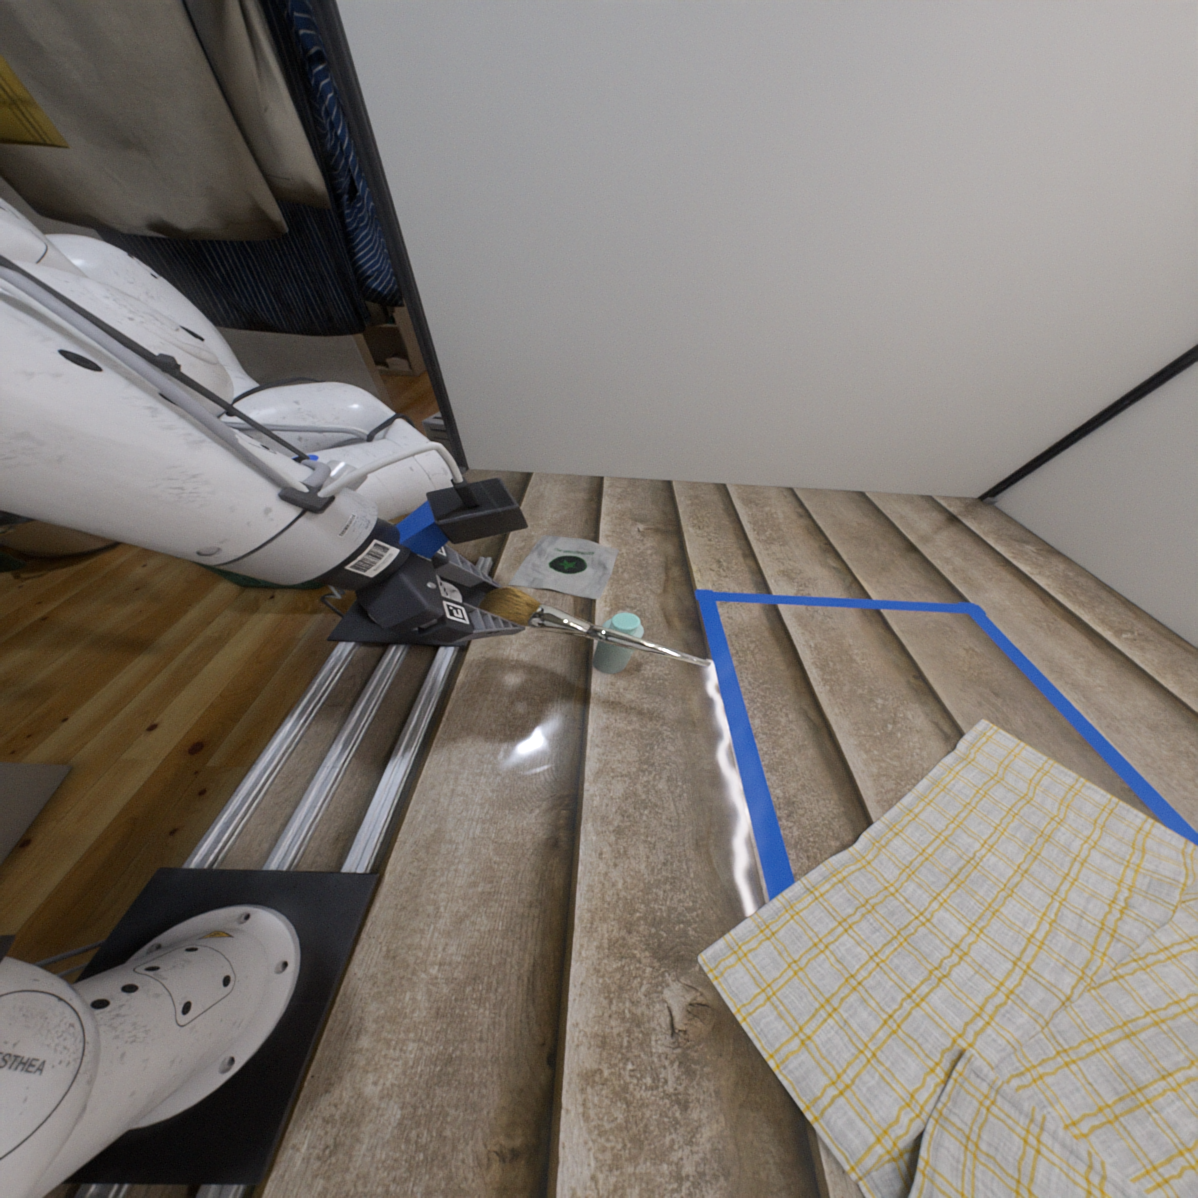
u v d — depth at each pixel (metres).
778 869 0.367
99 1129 0.174
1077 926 0.342
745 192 0.498
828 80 0.418
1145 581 0.686
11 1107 0.107
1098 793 0.437
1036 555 0.799
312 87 0.499
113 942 0.290
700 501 0.889
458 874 0.350
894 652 0.579
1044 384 0.713
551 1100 0.261
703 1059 0.278
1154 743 0.489
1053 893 0.364
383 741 0.436
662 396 0.758
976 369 0.692
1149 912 0.345
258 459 0.137
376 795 0.379
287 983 0.274
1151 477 0.692
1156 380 0.685
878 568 0.734
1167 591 0.659
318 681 0.470
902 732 0.481
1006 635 0.619
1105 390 0.719
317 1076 0.263
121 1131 0.189
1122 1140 0.262
